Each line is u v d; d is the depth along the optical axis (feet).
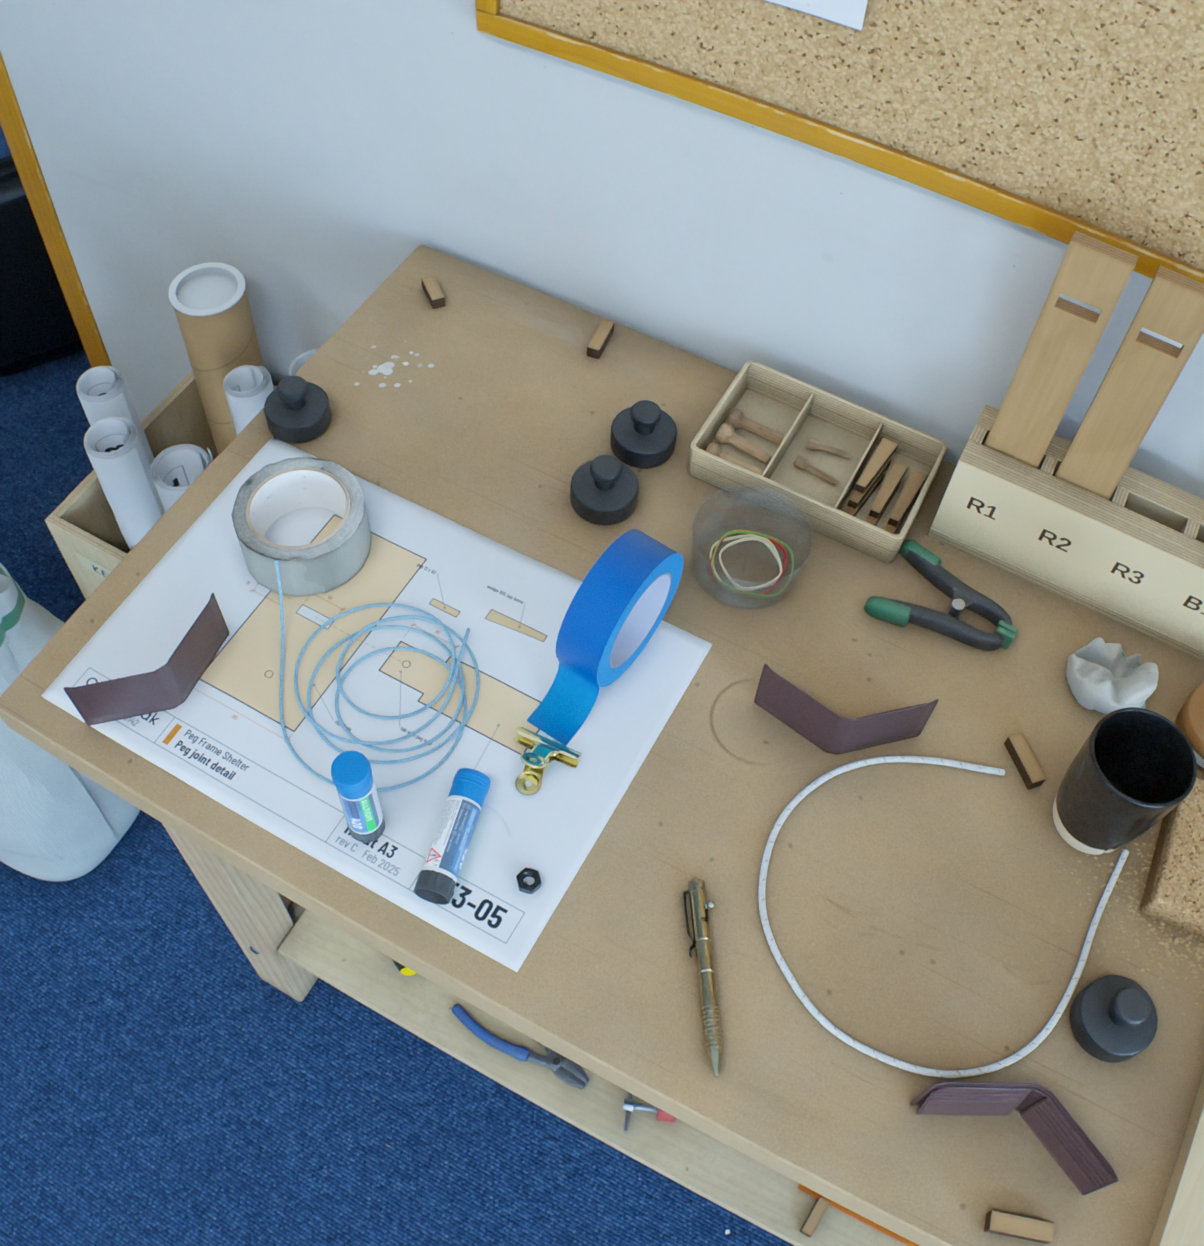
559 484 3.446
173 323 5.153
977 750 3.045
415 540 3.325
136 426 4.462
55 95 4.347
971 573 3.336
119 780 2.918
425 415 3.566
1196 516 3.065
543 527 3.365
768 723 3.067
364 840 2.846
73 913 5.272
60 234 5.037
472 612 3.209
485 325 3.771
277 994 5.127
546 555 3.315
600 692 3.096
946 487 3.495
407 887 2.805
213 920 5.288
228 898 4.171
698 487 3.458
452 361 3.685
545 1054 4.402
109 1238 4.563
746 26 2.806
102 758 2.947
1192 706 3.012
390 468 3.456
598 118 3.277
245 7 3.572
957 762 3.008
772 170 3.132
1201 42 2.304
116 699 2.920
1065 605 3.291
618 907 2.799
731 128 3.095
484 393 3.619
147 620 3.160
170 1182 4.694
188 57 3.859
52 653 3.098
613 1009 2.673
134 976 5.137
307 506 3.364
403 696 3.070
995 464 3.127
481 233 3.841
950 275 3.103
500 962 2.720
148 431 4.854
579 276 3.776
